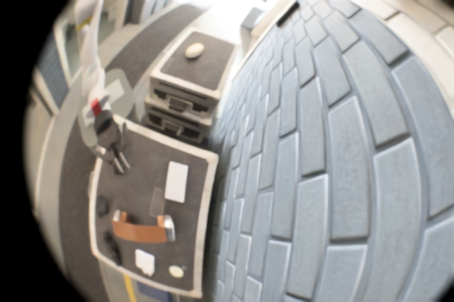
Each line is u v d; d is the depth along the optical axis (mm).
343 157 227
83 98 457
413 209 99
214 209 703
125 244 291
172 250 388
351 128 229
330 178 240
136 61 1045
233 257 398
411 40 119
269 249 288
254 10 1754
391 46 165
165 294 519
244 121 708
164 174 481
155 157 483
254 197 423
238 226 441
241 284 309
